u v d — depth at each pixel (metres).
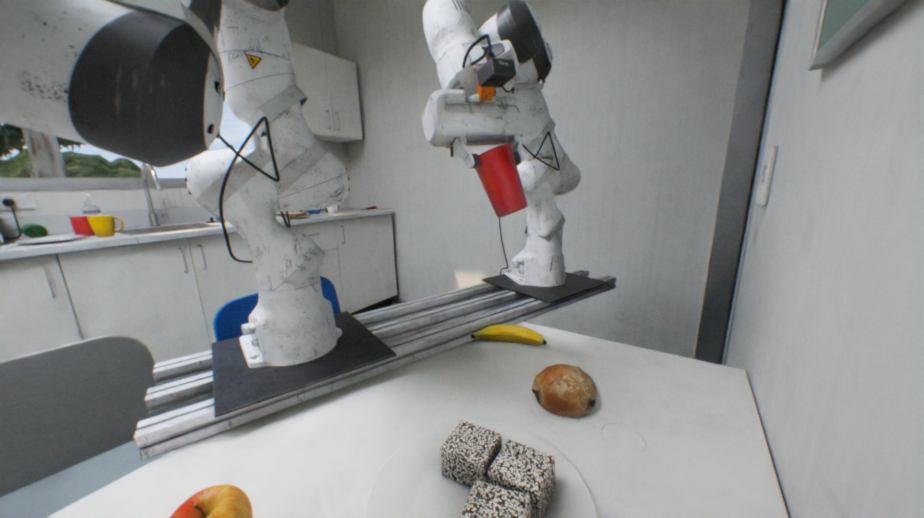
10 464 0.608
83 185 1.809
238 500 0.340
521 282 1.081
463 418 0.543
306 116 2.492
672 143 1.787
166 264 1.693
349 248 2.619
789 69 0.647
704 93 1.674
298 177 0.582
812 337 0.383
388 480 0.415
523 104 0.589
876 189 0.294
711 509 0.385
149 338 1.670
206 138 0.246
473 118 0.535
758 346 0.604
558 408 0.530
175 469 0.456
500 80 0.505
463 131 0.519
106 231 1.578
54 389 0.647
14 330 1.322
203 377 0.606
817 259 0.398
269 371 0.607
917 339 0.222
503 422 0.506
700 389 0.603
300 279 0.616
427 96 2.563
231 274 1.945
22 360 0.619
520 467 0.382
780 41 0.738
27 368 0.623
